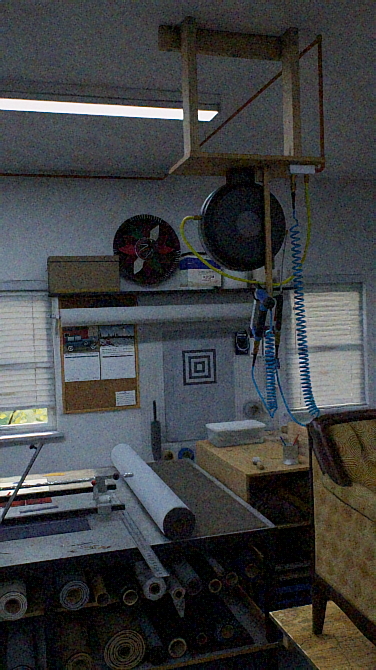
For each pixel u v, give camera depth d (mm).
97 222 4916
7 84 2951
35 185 4774
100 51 2673
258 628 2877
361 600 1811
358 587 1825
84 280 4623
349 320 5606
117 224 4961
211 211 2429
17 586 2480
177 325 5112
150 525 2815
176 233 5101
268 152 4505
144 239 4916
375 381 5669
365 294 5624
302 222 5421
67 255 4856
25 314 4814
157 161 4657
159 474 3689
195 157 2286
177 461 3993
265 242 2464
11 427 4847
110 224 4946
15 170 4730
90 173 4891
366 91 3291
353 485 1891
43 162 4566
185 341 5109
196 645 2661
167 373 5074
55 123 3651
